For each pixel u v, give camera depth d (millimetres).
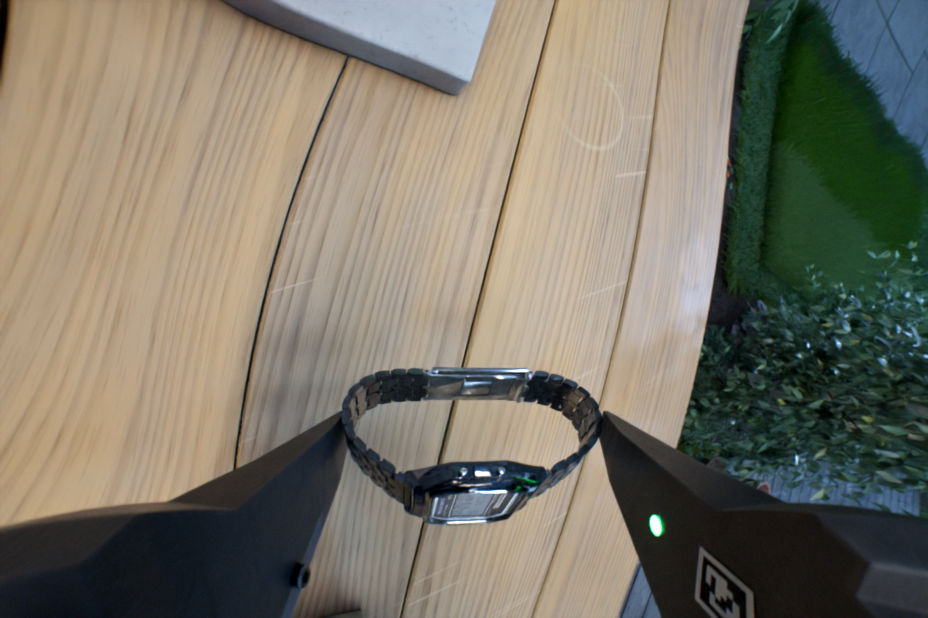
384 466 97
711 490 73
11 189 154
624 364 327
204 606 57
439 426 257
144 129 170
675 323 355
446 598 268
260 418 208
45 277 158
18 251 155
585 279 302
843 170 2160
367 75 220
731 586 60
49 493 165
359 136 222
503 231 268
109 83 164
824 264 2023
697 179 362
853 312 1401
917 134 2737
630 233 321
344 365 228
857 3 2097
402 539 250
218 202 190
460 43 218
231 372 199
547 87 277
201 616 56
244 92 189
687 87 353
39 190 157
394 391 127
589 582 336
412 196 239
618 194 313
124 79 166
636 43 318
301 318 216
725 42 383
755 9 1474
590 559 333
